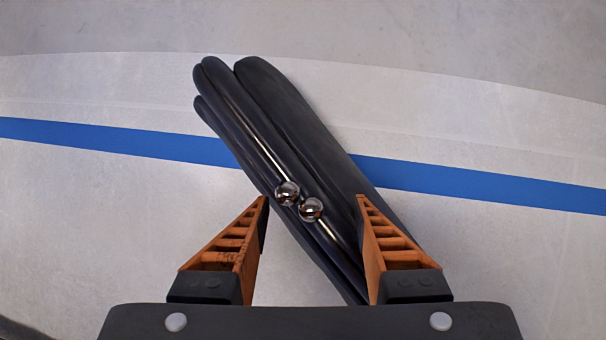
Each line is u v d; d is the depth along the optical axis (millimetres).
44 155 303
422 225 268
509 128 259
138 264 293
